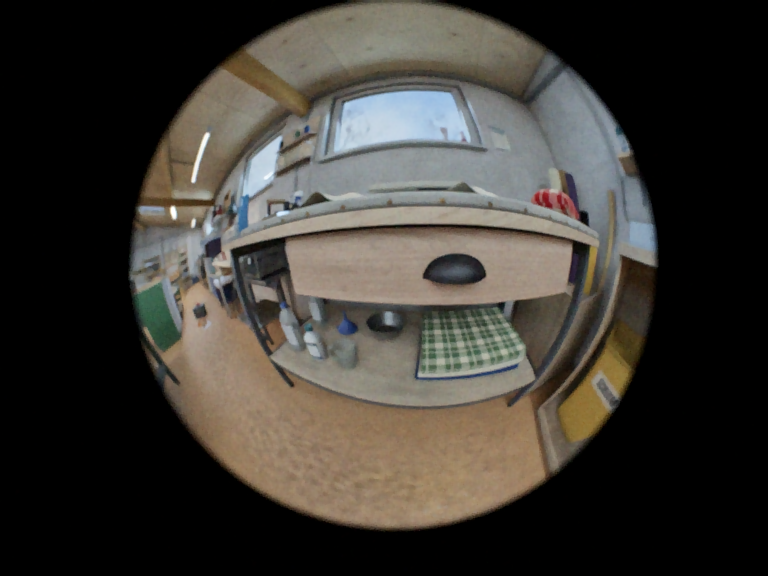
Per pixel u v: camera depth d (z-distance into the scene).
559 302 0.390
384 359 0.634
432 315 0.799
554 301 0.435
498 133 0.625
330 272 0.277
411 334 0.805
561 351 0.280
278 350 0.591
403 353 0.668
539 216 0.168
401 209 0.208
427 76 0.517
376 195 0.213
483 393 0.363
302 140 0.868
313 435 0.295
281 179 1.004
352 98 0.767
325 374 0.517
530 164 0.633
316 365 0.559
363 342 0.751
